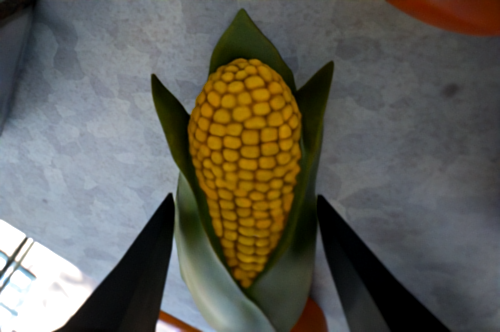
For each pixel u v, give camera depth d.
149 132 0.174
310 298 0.196
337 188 0.156
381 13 0.116
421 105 0.127
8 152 0.219
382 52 0.122
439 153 0.133
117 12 0.147
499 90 0.116
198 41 0.142
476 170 0.132
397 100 0.128
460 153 0.131
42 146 0.206
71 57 0.166
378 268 0.095
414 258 0.162
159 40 0.147
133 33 0.149
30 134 0.204
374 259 0.098
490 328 0.169
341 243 0.105
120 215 0.215
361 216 0.159
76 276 2.161
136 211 0.208
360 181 0.150
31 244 1.922
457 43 0.113
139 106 0.168
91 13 0.151
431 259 0.159
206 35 0.139
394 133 0.135
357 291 0.096
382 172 0.145
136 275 0.103
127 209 0.210
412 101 0.127
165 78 0.155
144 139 0.177
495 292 0.157
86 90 0.173
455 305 0.168
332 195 0.159
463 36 0.112
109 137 0.184
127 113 0.172
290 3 0.124
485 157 0.129
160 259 0.119
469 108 0.122
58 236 0.251
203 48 0.143
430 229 0.151
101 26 0.152
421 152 0.135
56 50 0.167
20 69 0.180
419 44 0.117
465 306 0.167
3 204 0.253
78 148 0.197
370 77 0.127
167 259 0.126
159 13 0.141
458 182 0.137
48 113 0.190
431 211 0.147
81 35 0.158
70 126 0.190
